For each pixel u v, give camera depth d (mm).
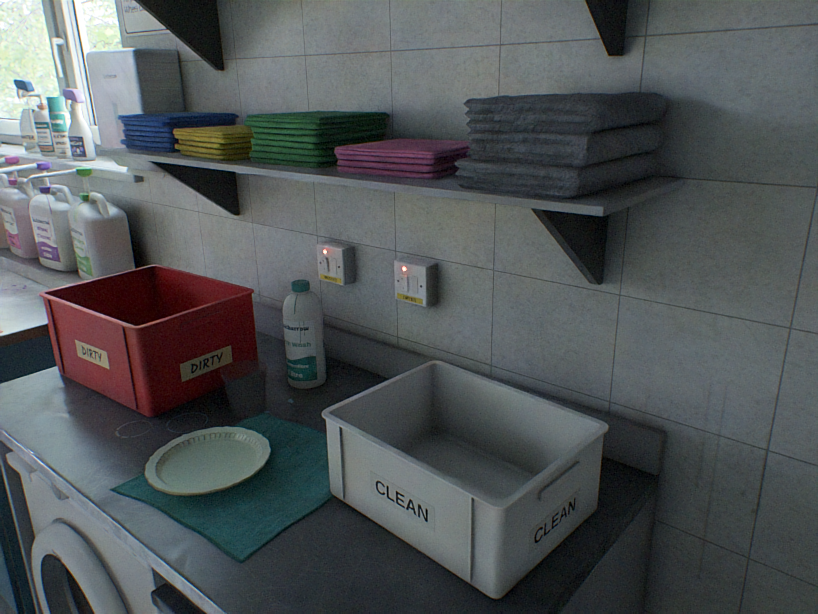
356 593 860
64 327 1443
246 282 1780
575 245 982
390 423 1138
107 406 1372
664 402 1079
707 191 950
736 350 983
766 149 889
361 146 1066
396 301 1423
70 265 2173
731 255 952
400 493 926
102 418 1323
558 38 1034
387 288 1431
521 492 815
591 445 946
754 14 858
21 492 1556
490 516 807
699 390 1035
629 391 1115
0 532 1885
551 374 1209
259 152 1217
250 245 1722
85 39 2375
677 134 956
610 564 995
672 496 1115
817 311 900
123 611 1264
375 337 1498
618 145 831
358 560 918
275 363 1566
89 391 1441
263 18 1461
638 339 1079
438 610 830
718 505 1066
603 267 1082
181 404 1368
